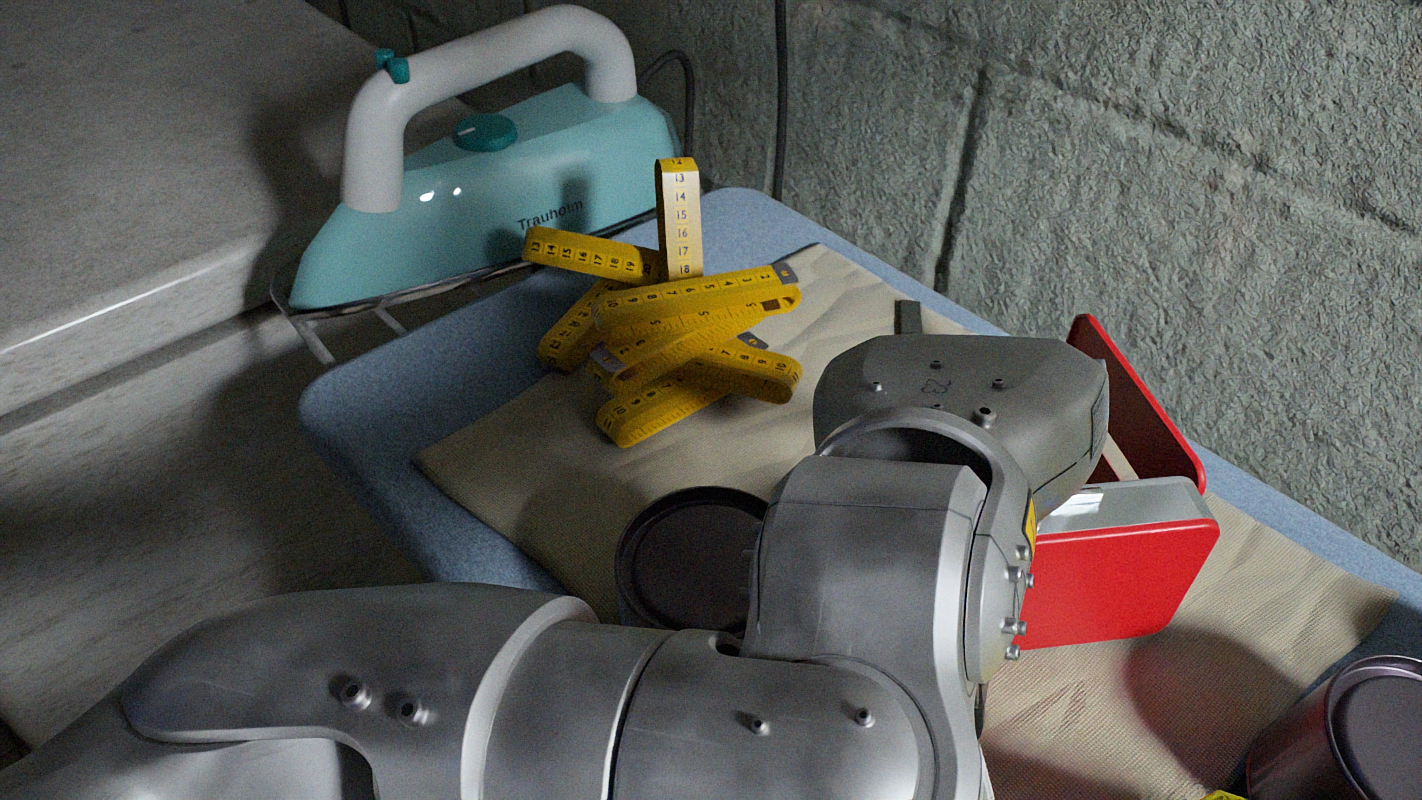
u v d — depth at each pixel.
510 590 0.237
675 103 0.840
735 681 0.191
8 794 0.188
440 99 0.590
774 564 0.204
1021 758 0.398
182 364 0.709
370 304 0.623
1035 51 0.571
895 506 0.202
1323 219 0.494
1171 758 0.399
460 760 0.194
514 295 0.614
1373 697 0.352
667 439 0.524
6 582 0.701
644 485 0.500
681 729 0.186
